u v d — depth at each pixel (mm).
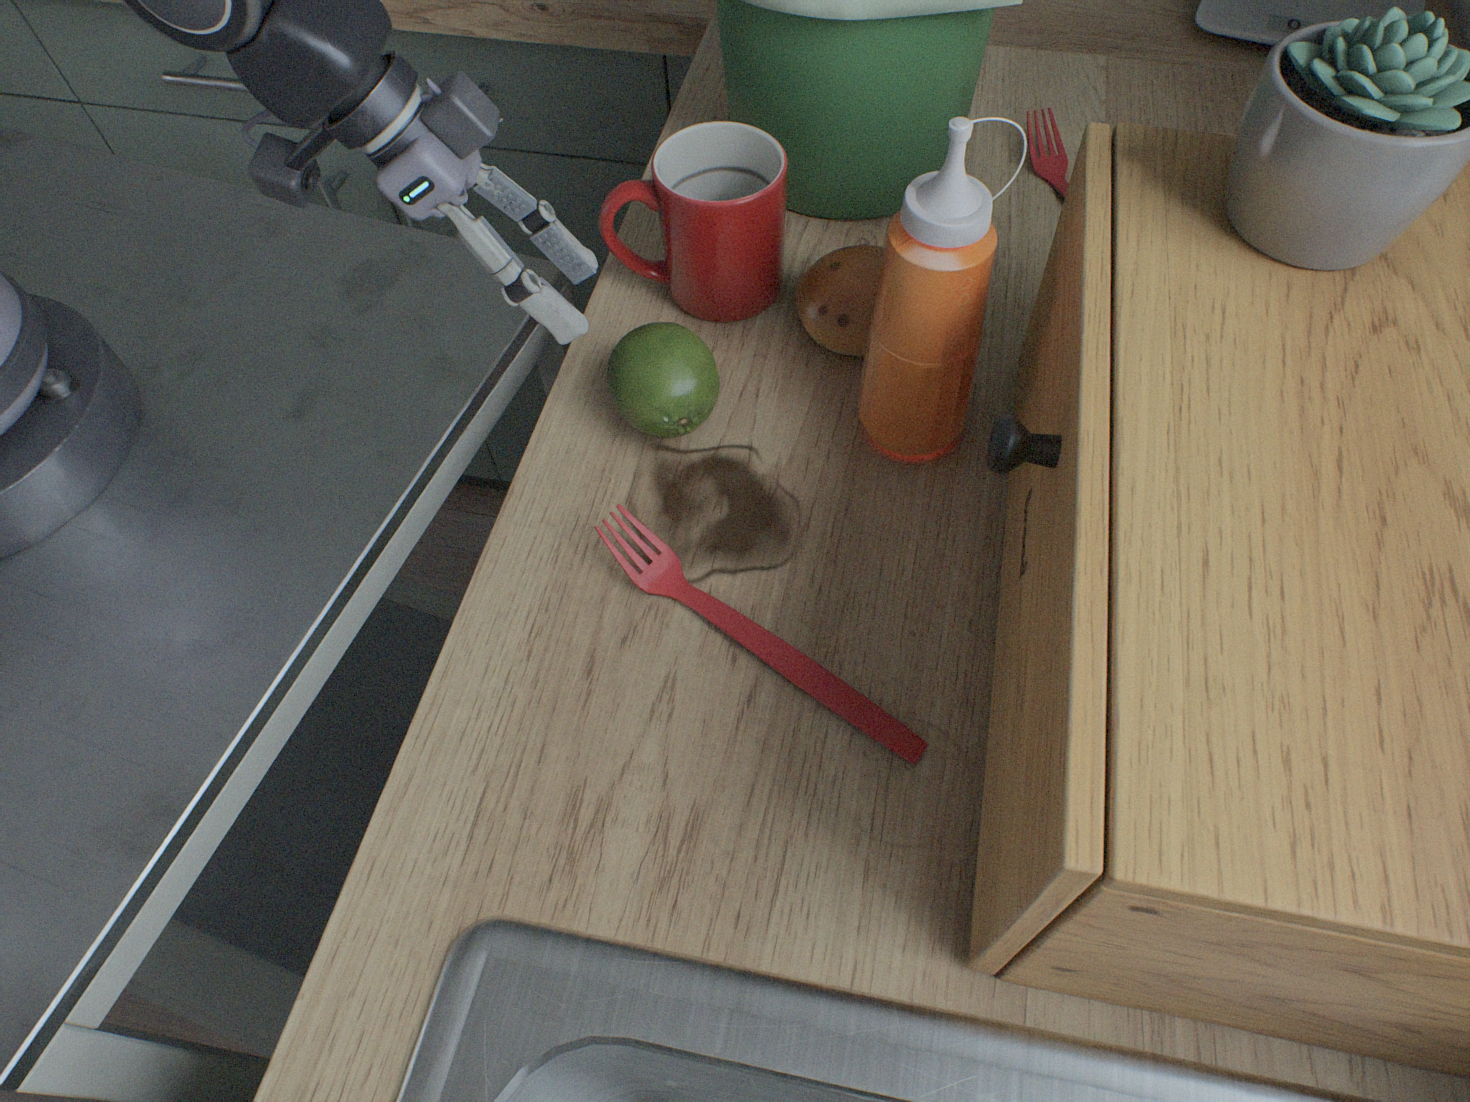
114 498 616
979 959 392
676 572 522
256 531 600
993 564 527
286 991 1063
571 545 537
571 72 943
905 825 451
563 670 496
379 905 434
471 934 423
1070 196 478
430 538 1652
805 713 482
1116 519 337
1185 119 742
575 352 617
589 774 466
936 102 613
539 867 443
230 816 541
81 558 591
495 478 1581
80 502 607
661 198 564
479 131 424
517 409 1415
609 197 576
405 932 428
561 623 511
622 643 504
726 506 549
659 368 530
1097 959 349
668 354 532
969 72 618
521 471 566
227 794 533
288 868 1035
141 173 798
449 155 430
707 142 596
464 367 672
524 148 1029
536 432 582
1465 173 436
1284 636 311
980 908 403
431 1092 391
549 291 477
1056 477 390
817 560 530
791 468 564
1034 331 539
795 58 580
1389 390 367
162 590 578
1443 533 331
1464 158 355
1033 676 369
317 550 592
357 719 1127
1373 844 275
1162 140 452
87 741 527
